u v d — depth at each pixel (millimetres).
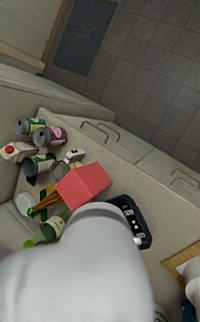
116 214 159
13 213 714
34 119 534
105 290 70
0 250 547
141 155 736
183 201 425
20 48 1389
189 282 362
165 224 456
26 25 1305
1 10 1095
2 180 659
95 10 1311
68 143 561
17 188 730
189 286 363
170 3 1063
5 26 1178
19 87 497
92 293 70
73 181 349
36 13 1310
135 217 442
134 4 1171
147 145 1106
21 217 712
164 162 851
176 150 1228
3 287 82
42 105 630
